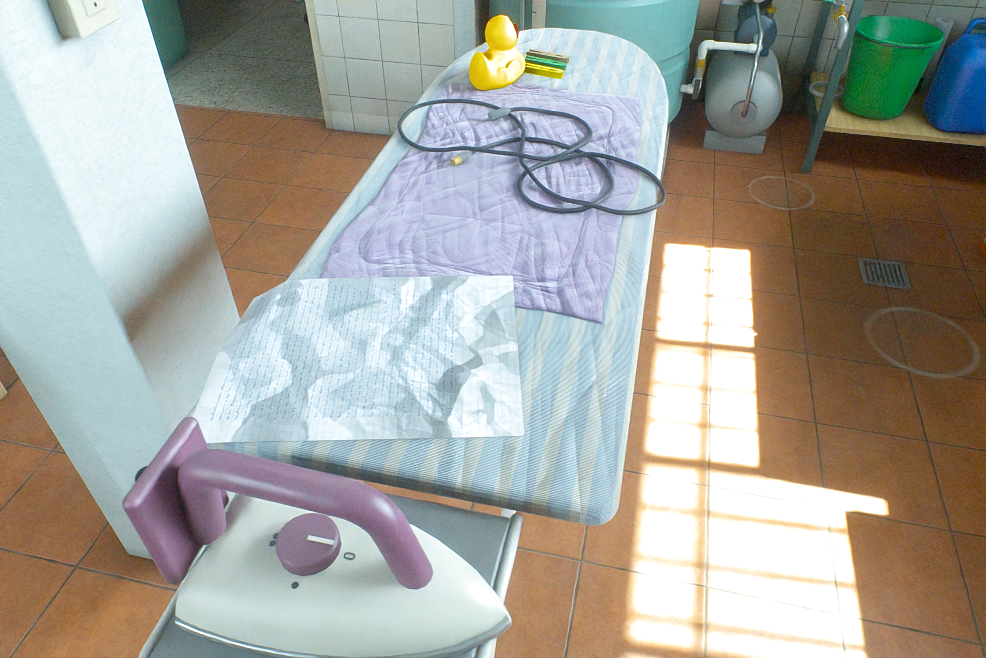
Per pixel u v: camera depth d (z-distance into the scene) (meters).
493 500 0.560
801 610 1.405
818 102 2.697
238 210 2.494
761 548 1.507
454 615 0.468
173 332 1.128
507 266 0.771
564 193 0.881
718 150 2.795
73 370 1.109
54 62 0.831
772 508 1.579
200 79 3.332
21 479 1.650
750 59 2.630
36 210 0.899
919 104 2.679
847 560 1.485
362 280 0.752
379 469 0.575
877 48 2.419
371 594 0.466
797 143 2.833
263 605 0.462
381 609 0.461
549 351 0.673
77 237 0.913
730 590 1.437
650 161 0.940
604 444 0.590
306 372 0.654
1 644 1.365
